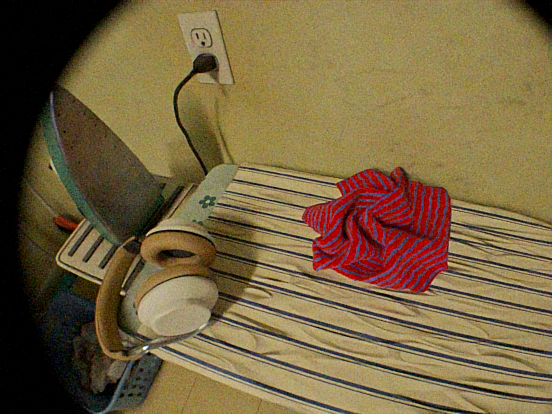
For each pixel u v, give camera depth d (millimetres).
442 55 315
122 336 1092
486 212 425
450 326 333
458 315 341
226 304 357
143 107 520
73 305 1112
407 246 345
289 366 310
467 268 379
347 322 340
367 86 378
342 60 356
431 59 323
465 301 351
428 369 305
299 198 463
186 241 303
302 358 316
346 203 369
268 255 400
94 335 1089
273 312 350
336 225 356
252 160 571
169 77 445
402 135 428
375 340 327
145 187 414
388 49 329
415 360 311
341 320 342
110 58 432
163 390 1057
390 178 432
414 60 331
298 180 478
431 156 445
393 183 415
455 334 327
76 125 273
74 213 1215
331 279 375
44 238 1236
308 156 520
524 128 356
